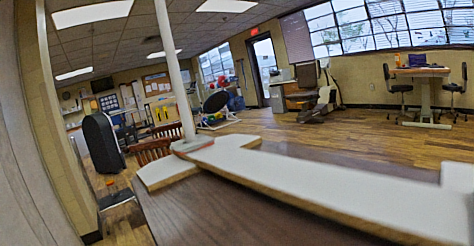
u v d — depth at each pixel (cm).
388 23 237.4
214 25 458.5
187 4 300.2
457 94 165.0
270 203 28.3
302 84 339.0
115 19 278.2
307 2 354.6
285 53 475.1
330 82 398.4
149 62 737.1
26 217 67.6
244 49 592.6
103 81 693.0
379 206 15.7
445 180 14.7
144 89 794.8
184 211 31.5
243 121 484.9
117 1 222.8
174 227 27.8
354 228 18.1
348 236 17.4
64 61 379.0
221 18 412.9
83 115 684.1
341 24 326.0
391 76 274.4
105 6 224.5
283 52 479.1
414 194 14.5
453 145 116.3
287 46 458.7
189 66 886.1
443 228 8.8
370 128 239.0
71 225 130.3
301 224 22.1
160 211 32.9
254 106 642.7
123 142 567.0
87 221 138.4
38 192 100.9
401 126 210.1
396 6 211.0
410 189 15.4
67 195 129.9
